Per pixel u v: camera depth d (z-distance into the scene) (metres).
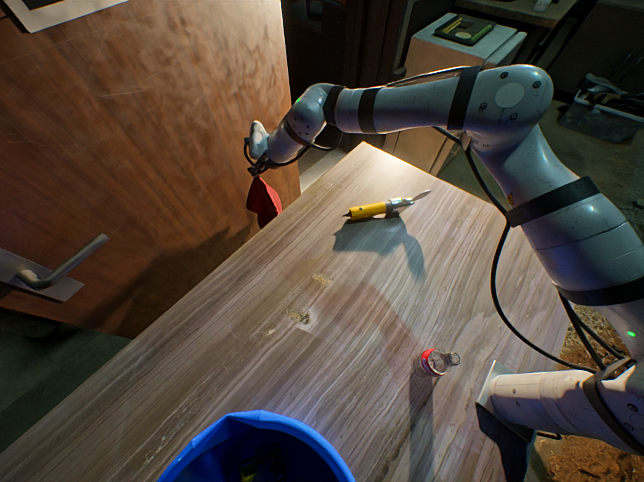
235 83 0.648
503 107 0.301
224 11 0.543
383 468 0.483
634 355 0.331
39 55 0.345
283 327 0.622
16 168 0.372
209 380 0.562
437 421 0.522
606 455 1.079
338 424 0.519
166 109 0.523
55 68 0.363
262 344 0.601
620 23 1.991
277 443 0.497
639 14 1.914
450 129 0.341
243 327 0.622
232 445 0.418
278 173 1.026
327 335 0.612
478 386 0.555
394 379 0.562
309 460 0.484
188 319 0.633
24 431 1.136
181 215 0.677
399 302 0.656
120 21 0.403
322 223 0.791
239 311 0.644
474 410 0.532
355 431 0.513
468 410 0.532
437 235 0.767
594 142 2.202
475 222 0.793
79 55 0.378
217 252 0.892
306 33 1.795
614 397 0.304
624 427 0.304
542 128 2.312
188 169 0.634
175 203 0.643
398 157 1.992
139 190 0.546
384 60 1.438
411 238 0.761
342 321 0.630
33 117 0.365
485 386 0.545
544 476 1.052
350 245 0.748
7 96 0.336
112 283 0.586
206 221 0.773
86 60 0.387
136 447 0.501
